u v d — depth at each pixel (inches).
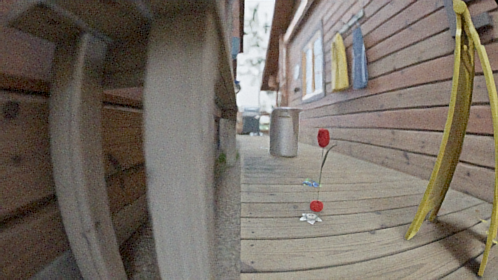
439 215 17.81
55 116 6.68
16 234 4.88
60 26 5.01
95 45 6.96
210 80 7.13
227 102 35.28
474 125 21.32
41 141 6.96
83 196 7.25
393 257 12.39
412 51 36.98
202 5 5.86
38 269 5.69
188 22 6.17
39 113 6.66
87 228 7.51
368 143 64.00
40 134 6.86
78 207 7.35
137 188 18.37
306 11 120.10
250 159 64.66
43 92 7.18
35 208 6.74
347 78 74.36
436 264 9.74
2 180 4.49
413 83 39.05
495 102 6.37
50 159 7.65
